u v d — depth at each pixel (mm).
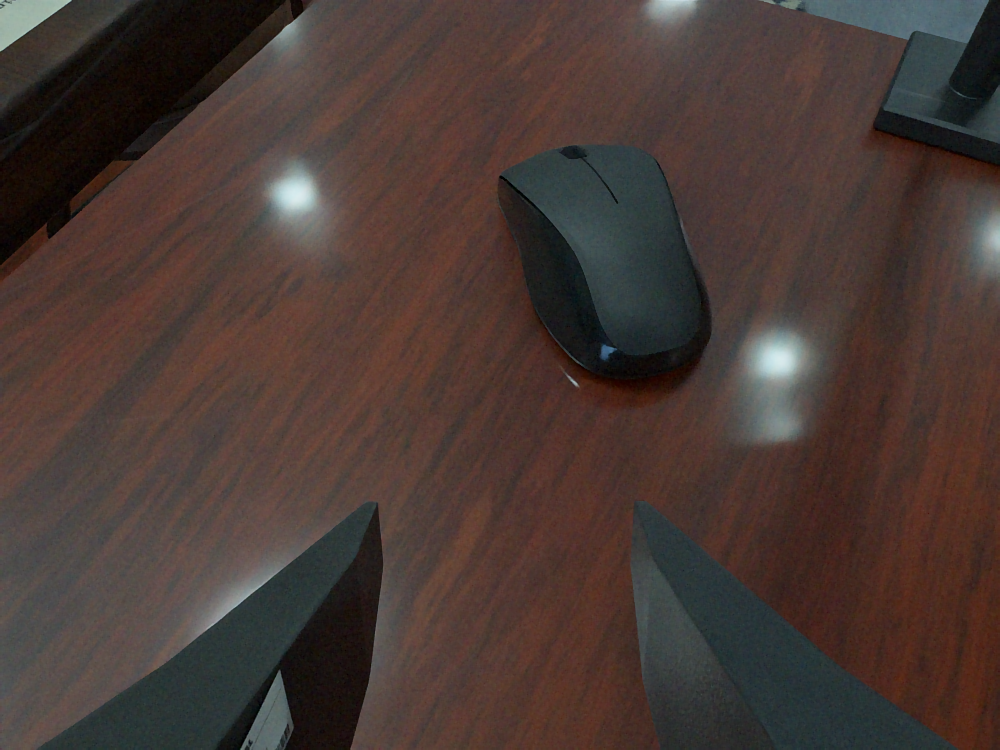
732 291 309
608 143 355
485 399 283
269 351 295
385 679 232
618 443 273
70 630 241
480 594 245
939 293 307
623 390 285
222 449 273
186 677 74
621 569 249
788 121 362
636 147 321
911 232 324
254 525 258
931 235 323
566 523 257
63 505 263
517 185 303
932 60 365
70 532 258
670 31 399
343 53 392
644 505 107
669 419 278
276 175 346
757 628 80
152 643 238
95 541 256
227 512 261
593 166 299
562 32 399
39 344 298
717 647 77
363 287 312
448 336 298
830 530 255
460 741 223
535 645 237
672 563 92
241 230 329
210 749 65
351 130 361
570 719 225
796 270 314
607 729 224
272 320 303
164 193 341
